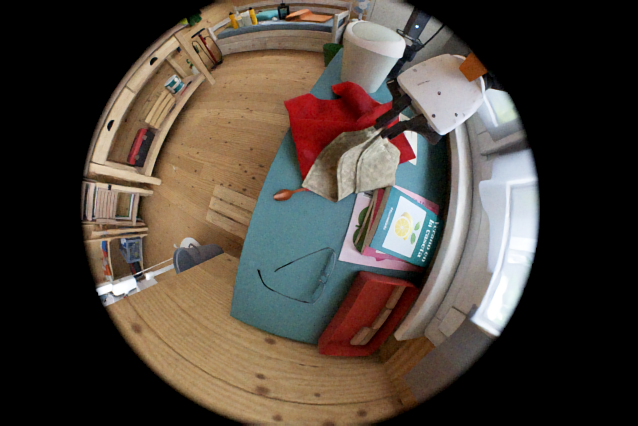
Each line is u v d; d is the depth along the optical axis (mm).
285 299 277
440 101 81
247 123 950
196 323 195
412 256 226
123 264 624
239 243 921
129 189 587
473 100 52
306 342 271
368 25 102
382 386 119
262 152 940
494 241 84
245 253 281
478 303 79
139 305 109
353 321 270
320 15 574
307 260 281
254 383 110
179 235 915
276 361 192
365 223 265
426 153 291
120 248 600
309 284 279
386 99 297
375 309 271
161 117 665
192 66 678
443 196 286
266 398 82
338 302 277
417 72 79
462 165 182
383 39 111
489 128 94
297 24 601
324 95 296
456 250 175
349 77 258
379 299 273
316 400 94
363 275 252
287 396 97
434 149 292
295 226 284
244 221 662
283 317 275
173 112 735
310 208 285
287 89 965
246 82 974
